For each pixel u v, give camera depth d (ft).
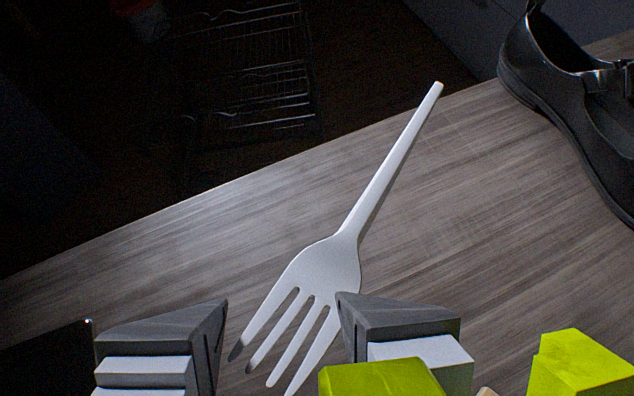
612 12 2.522
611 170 0.921
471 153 1.114
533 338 0.829
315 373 0.870
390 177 0.604
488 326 0.863
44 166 4.533
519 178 1.048
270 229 1.082
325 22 6.294
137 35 6.644
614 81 0.845
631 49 1.250
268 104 5.247
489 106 1.195
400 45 5.739
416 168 1.115
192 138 5.148
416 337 0.297
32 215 4.765
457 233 0.995
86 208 5.012
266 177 1.175
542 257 0.923
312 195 1.119
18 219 5.122
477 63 5.017
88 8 8.159
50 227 4.945
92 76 6.602
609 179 0.936
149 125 3.906
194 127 5.273
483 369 0.816
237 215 1.121
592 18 2.734
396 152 0.641
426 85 5.236
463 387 0.258
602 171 0.956
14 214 5.187
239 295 0.996
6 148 3.990
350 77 5.515
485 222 0.998
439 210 1.036
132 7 6.010
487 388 0.762
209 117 5.515
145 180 5.095
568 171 1.034
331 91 5.421
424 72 5.372
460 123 1.175
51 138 4.404
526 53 1.053
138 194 4.990
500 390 0.785
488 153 1.105
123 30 7.258
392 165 0.621
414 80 5.315
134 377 0.254
